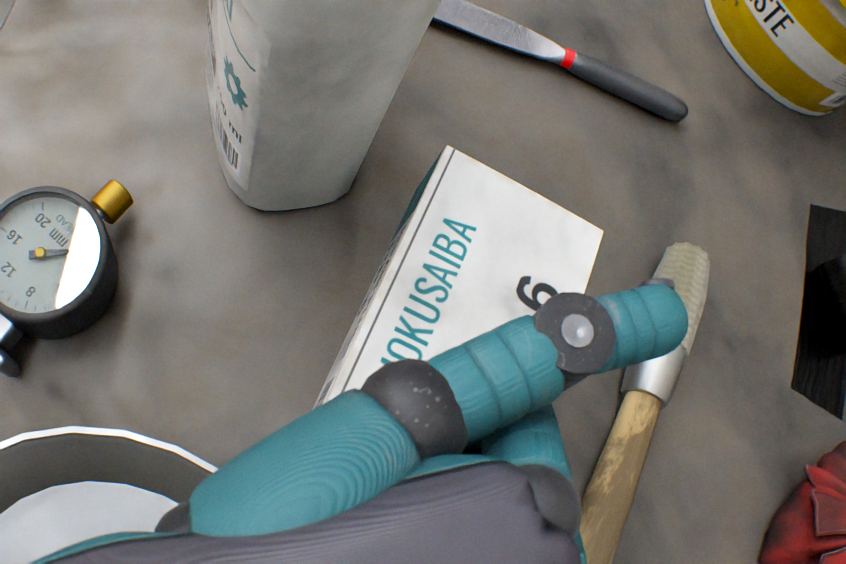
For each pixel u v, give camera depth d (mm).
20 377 225
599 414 284
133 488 221
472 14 321
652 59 357
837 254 358
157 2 284
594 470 267
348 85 189
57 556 99
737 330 319
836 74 337
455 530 103
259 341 254
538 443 126
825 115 395
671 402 296
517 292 244
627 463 258
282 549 99
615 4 363
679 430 293
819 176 373
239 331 253
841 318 321
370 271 275
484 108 314
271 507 104
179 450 207
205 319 251
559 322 131
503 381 125
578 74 330
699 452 293
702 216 333
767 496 297
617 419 272
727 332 317
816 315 338
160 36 279
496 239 248
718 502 289
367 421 115
